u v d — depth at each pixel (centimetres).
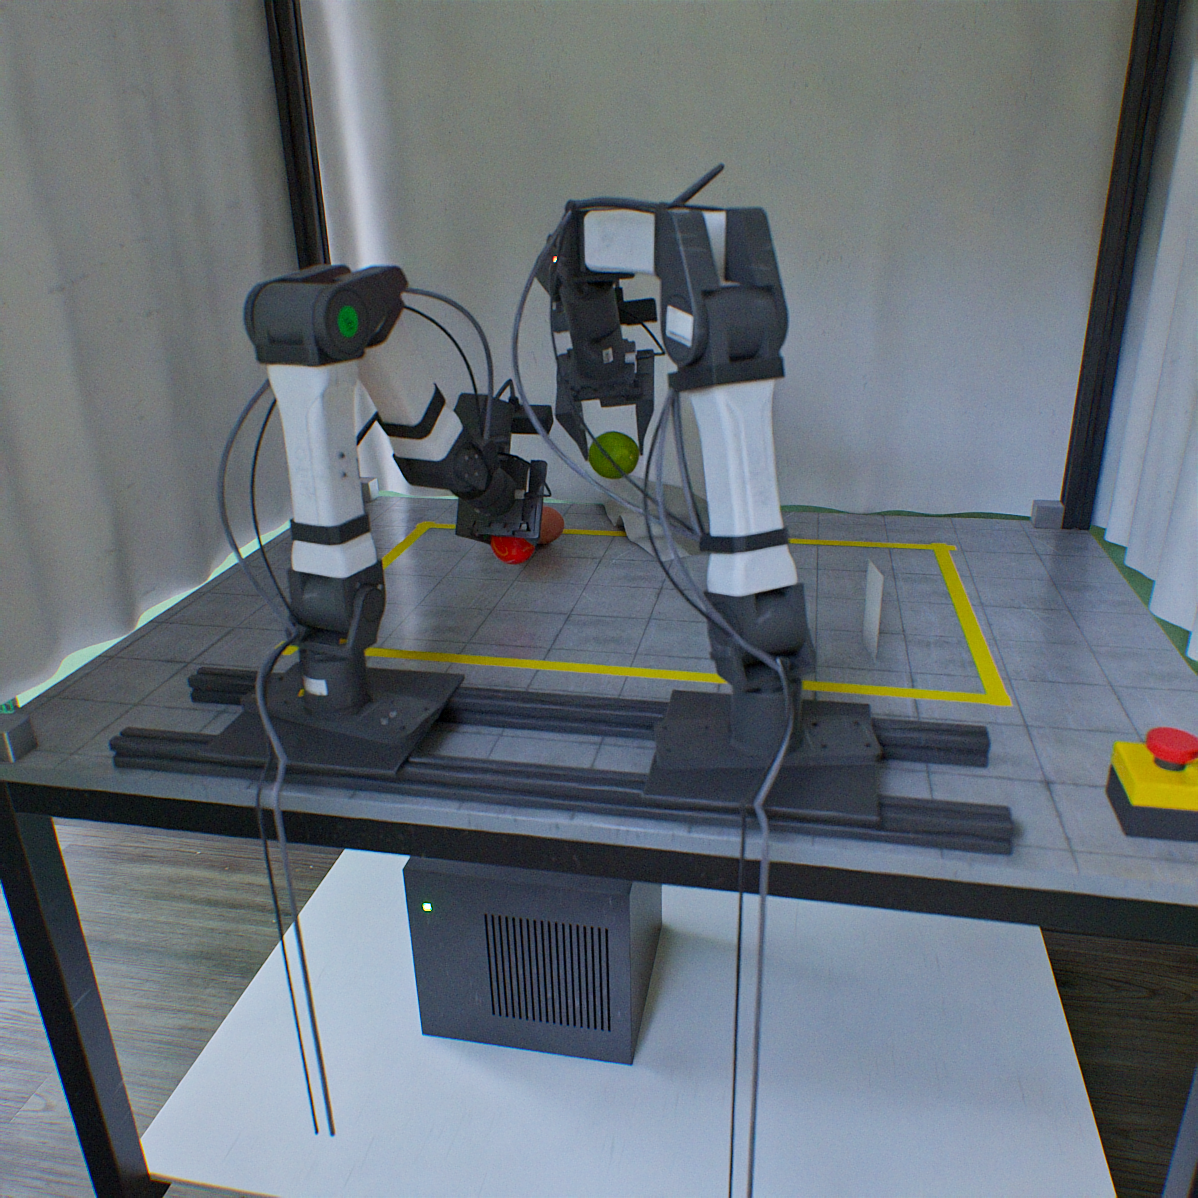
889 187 148.8
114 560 126.4
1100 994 186.2
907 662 116.6
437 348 172.9
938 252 152.2
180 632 129.7
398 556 154.0
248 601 138.8
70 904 113.6
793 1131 134.4
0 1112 168.5
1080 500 156.3
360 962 165.7
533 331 169.2
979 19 139.8
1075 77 140.5
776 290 85.1
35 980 114.0
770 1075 142.9
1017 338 155.3
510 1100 140.1
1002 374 157.8
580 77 151.6
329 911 177.5
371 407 181.2
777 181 152.4
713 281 82.9
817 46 145.6
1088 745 98.9
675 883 90.9
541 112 155.7
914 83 143.9
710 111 150.4
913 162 148.0
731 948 166.5
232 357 153.5
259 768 96.6
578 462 174.4
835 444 166.2
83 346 121.1
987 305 153.7
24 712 110.8
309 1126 137.1
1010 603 131.5
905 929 169.6
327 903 179.5
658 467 86.1
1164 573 124.8
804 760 90.0
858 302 156.0
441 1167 130.9
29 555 114.8
